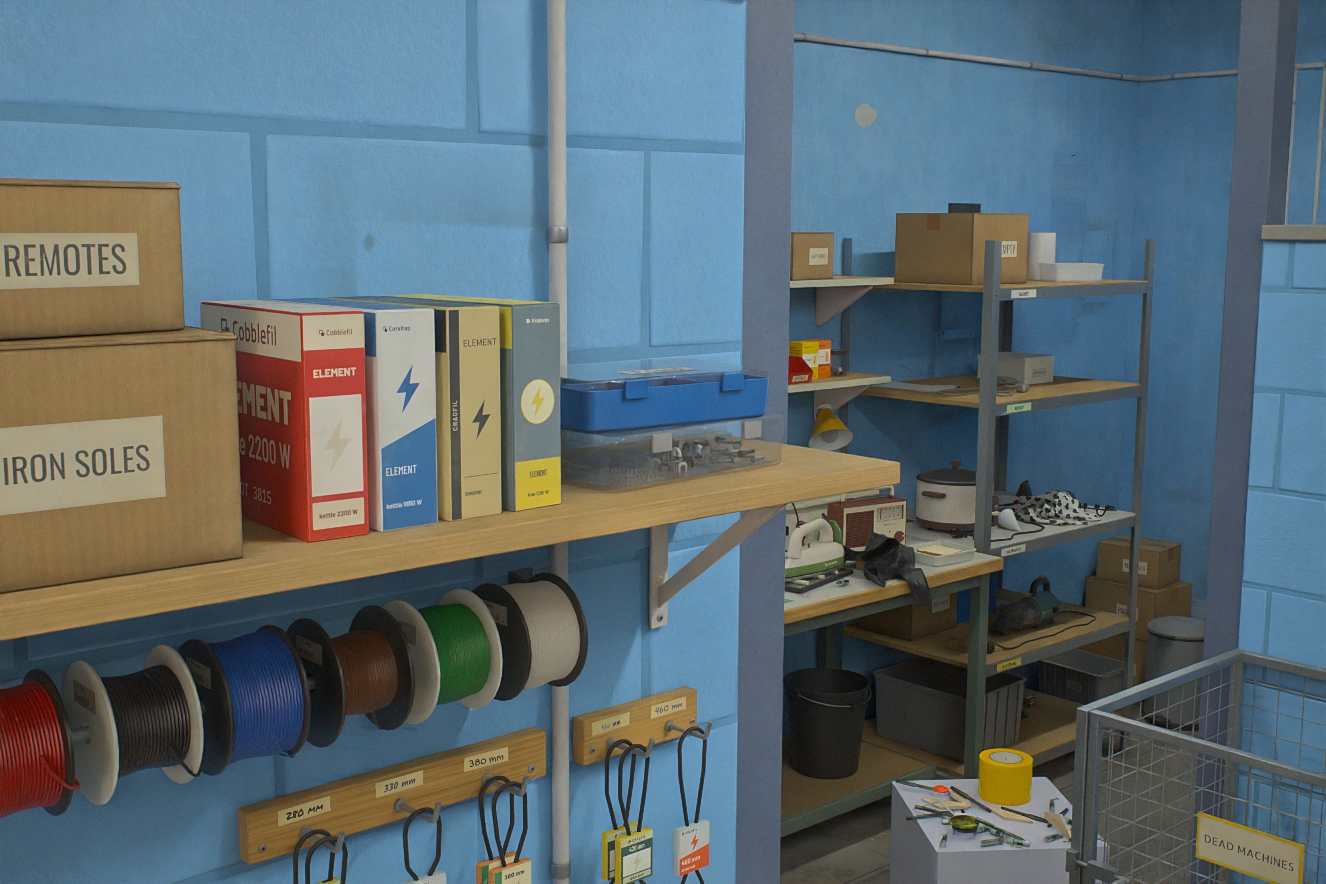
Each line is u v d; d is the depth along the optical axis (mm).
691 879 1556
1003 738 4886
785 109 1535
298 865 1239
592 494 1149
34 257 850
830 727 4461
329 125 1185
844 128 4782
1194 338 5814
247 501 1042
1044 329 5648
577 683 1422
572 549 1398
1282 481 2913
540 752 1371
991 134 5298
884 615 4924
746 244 1519
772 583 1601
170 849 1160
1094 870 2609
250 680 1056
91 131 1061
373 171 1214
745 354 1535
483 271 1296
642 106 1396
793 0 1525
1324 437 2843
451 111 1258
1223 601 3040
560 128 1309
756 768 1616
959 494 4715
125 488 871
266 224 1159
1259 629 2977
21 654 1070
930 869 3428
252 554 937
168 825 1157
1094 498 6012
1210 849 2460
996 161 5334
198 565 907
